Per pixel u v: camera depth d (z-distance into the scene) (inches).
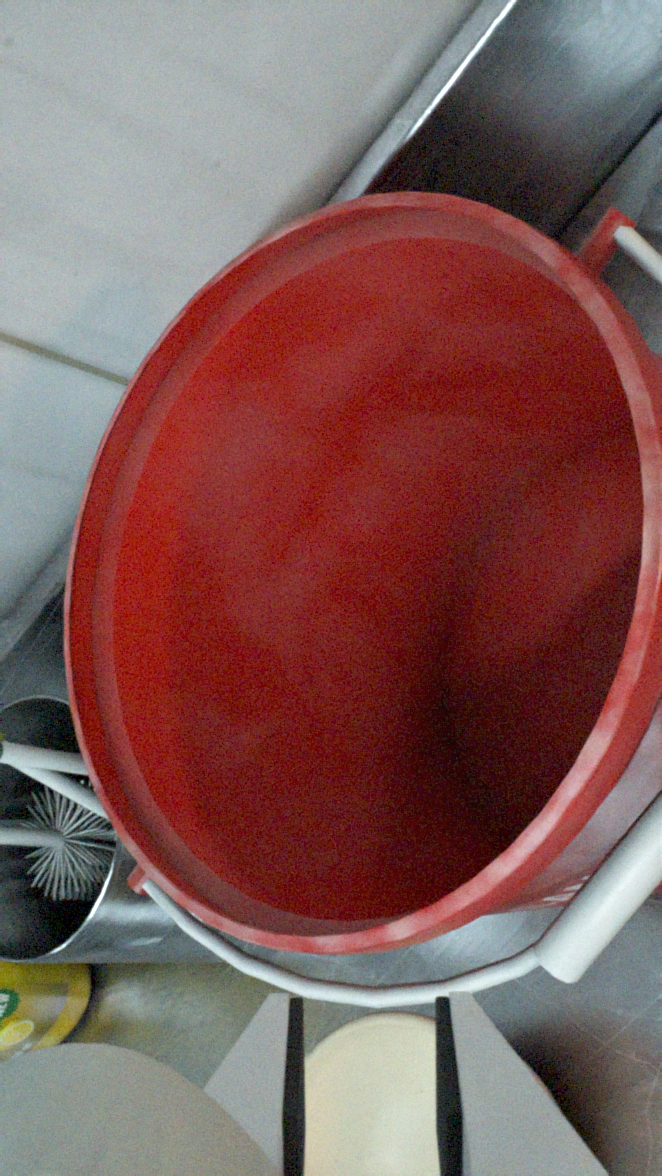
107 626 24.02
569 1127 9.00
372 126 25.97
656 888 23.99
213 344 23.65
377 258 22.56
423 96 25.52
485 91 25.69
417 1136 26.99
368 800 25.87
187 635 24.89
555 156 27.34
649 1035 25.47
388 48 25.11
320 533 26.45
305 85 24.85
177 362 23.90
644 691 18.38
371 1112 27.05
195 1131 4.43
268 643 25.95
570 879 21.01
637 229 27.83
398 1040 26.26
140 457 24.15
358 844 24.69
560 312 22.83
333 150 25.92
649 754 19.65
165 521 24.60
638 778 19.77
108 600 24.09
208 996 30.76
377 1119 27.08
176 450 24.35
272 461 25.39
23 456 27.21
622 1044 25.71
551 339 24.20
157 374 23.86
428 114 25.48
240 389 24.35
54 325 25.67
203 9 23.18
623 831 20.53
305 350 24.26
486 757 27.77
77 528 23.80
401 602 27.86
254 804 24.16
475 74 25.36
